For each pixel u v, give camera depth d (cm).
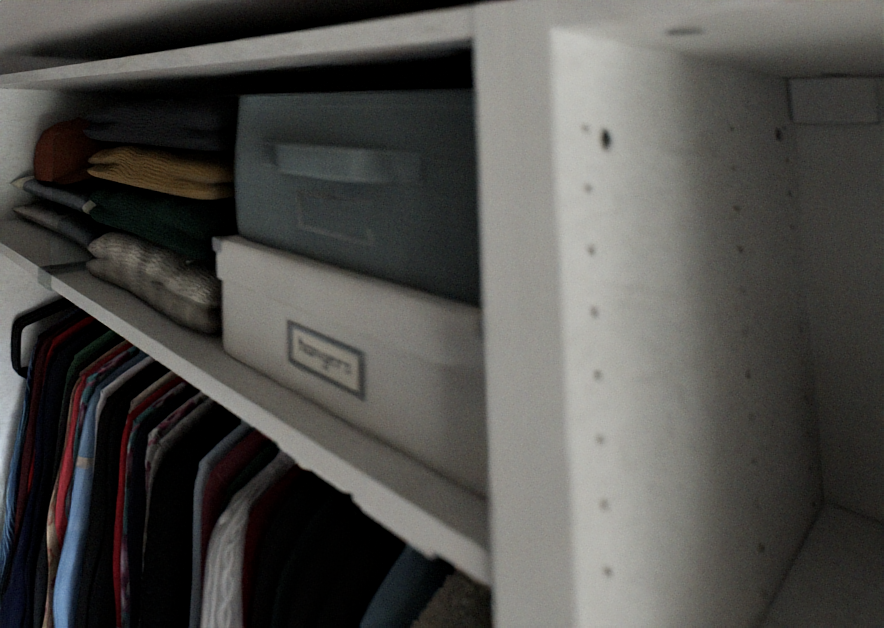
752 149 46.8
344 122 44.1
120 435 83.7
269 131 50.7
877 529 49.3
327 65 50.1
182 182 60.8
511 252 28.6
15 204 116.8
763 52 35.7
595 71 30.3
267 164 50.4
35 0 59.2
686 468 34.1
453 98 37.1
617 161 31.2
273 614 55.3
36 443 101.3
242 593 59.8
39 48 104.9
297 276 45.1
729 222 42.0
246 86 90.5
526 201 28.2
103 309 64.5
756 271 45.2
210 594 59.8
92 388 91.9
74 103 125.5
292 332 45.6
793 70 47.4
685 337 35.4
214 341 55.6
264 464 68.1
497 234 29.2
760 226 46.7
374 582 53.4
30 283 117.5
